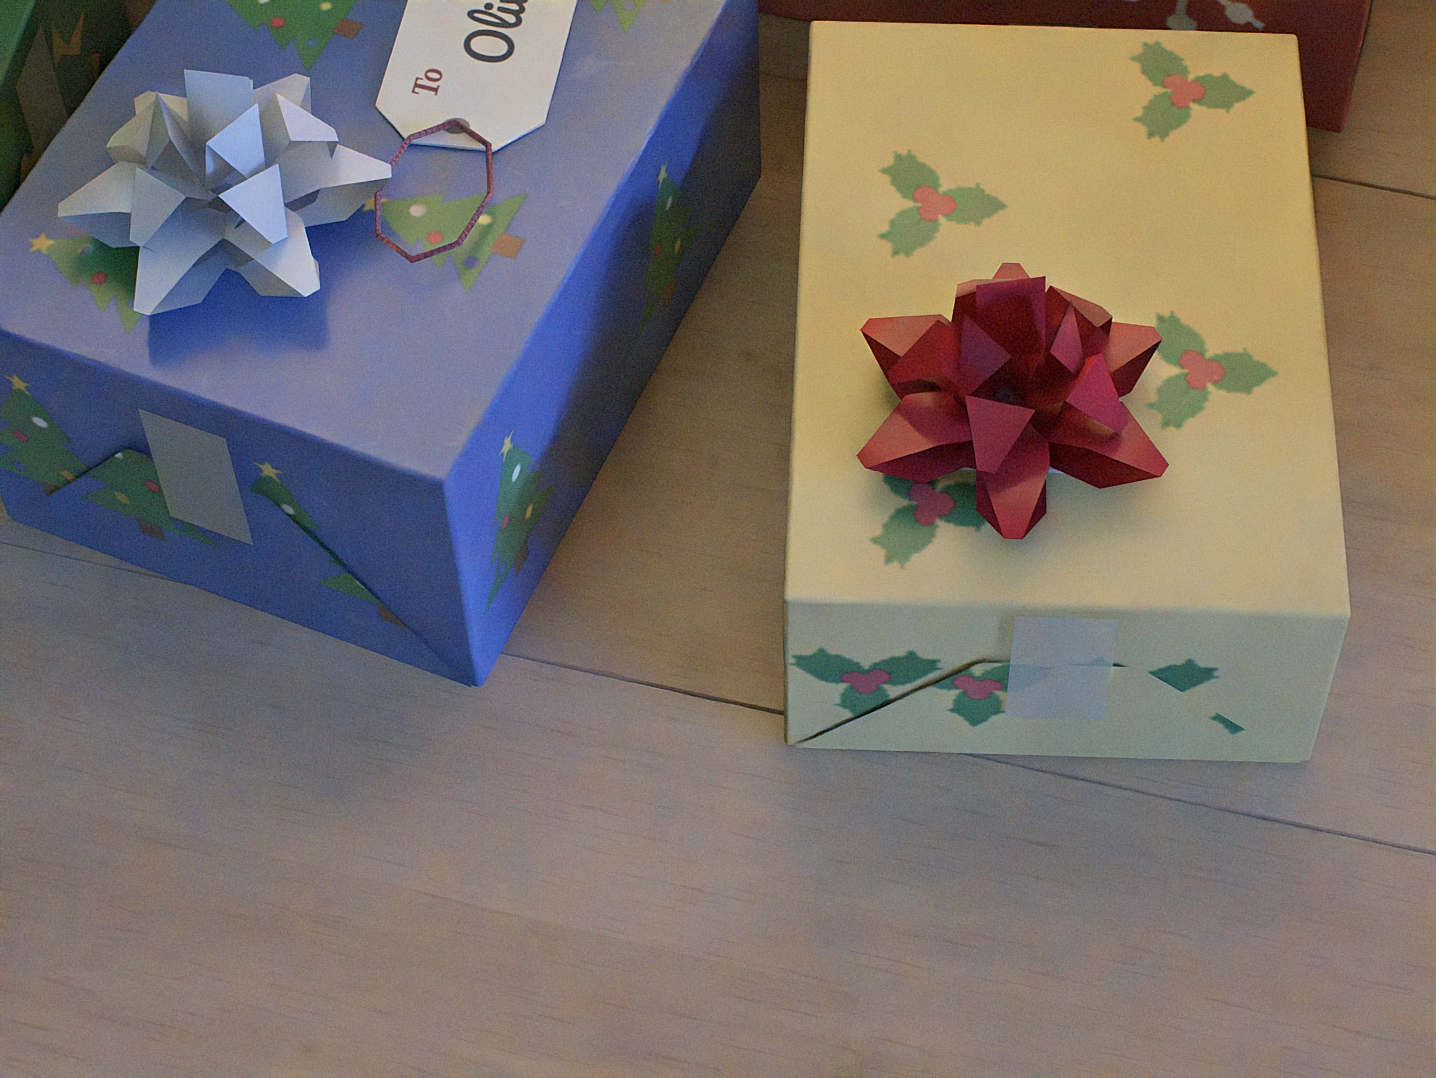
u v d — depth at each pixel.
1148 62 0.697
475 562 0.639
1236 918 0.632
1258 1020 0.618
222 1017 0.625
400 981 0.629
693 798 0.653
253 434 0.622
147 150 0.628
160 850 0.650
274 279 0.635
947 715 0.644
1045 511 0.617
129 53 0.681
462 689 0.672
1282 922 0.631
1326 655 0.617
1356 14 0.726
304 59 0.678
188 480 0.647
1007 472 0.610
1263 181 0.674
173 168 0.634
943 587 0.612
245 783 0.659
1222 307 0.653
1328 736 0.657
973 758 0.657
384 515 0.626
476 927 0.636
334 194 0.648
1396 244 0.740
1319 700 0.632
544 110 0.665
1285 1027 0.616
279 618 0.684
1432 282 0.733
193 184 0.635
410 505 0.619
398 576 0.645
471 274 0.638
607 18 0.682
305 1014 0.625
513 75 0.671
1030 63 0.698
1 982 0.631
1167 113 0.687
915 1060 0.615
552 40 0.677
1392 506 0.693
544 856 0.646
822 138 0.685
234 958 0.634
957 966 0.627
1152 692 0.631
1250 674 0.625
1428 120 0.765
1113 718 0.641
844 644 0.624
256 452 0.628
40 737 0.667
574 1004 0.625
